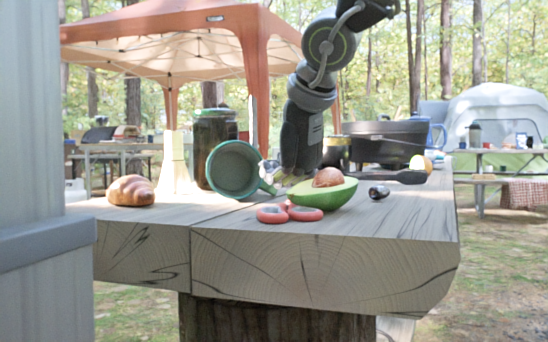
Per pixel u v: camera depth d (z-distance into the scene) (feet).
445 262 1.304
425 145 3.619
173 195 2.481
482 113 29.726
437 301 1.316
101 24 14.790
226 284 1.531
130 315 7.299
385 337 3.976
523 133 15.979
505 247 11.555
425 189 2.656
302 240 1.438
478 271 9.504
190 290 1.599
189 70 25.140
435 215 1.744
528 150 15.639
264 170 1.991
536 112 29.121
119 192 2.023
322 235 1.416
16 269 0.648
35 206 0.734
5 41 0.678
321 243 1.418
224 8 13.204
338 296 1.410
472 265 9.974
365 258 1.377
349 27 1.601
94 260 1.748
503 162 28.308
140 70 23.293
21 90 0.707
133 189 2.008
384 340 3.917
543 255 10.778
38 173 0.740
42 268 0.694
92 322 0.806
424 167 3.158
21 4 0.706
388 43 130.975
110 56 20.911
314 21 1.619
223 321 1.872
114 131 17.229
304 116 1.838
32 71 0.728
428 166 3.170
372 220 1.649
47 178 0.762
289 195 1.750
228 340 1.861
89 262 0.798
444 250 1.303
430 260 1.317
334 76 1.777
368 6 1.539
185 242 1.596
